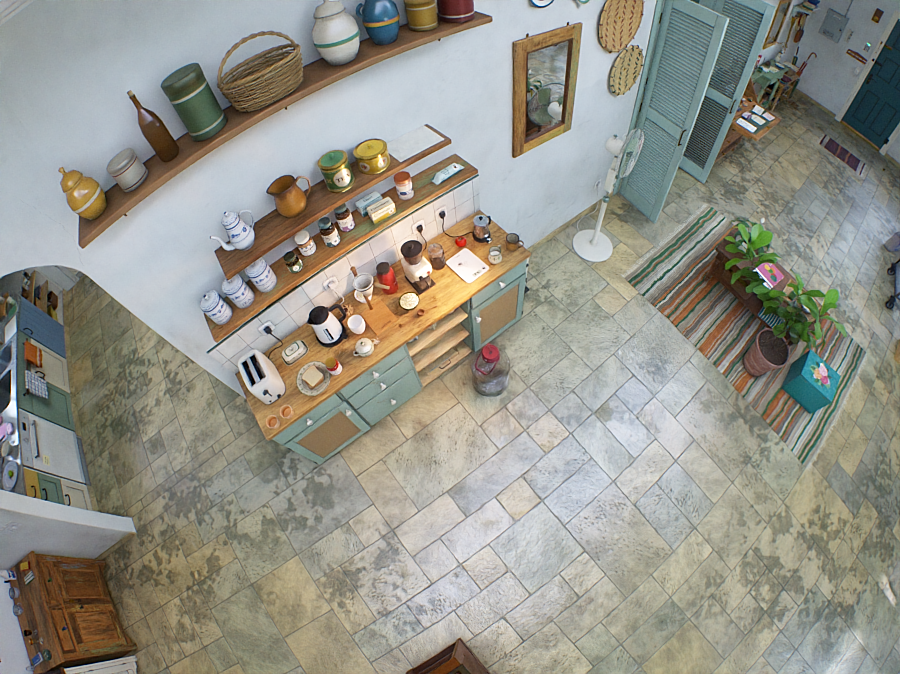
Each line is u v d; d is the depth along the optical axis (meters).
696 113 2.471
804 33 4.002
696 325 3.106
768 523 2.303
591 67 2.258
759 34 2.245
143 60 0.936
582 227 3.694
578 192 3.387
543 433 2.884
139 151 1.148
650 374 2.979
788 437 2.555
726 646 1.960
